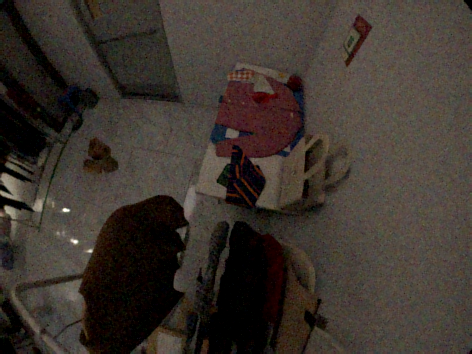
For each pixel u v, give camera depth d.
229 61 1.303
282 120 1.067
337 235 0.532
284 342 0.229
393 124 0.327
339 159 0.628
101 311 0.188
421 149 0.227
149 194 1.624
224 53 1.225
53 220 1.416
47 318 0.896
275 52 1.115
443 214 0.148
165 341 0.626
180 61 1.361
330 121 0.747
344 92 0.616
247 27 0.947
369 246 0.357
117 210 0.282
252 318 0.353
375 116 0.410
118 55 1.302
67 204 1.505
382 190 0.358
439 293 0.094
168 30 1.018
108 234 0.253
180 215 0.721
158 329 0.650
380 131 0.386
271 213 1.610
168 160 1.743
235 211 1.622
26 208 1.120
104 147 1.655
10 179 1.466
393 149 0.328
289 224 1.064
